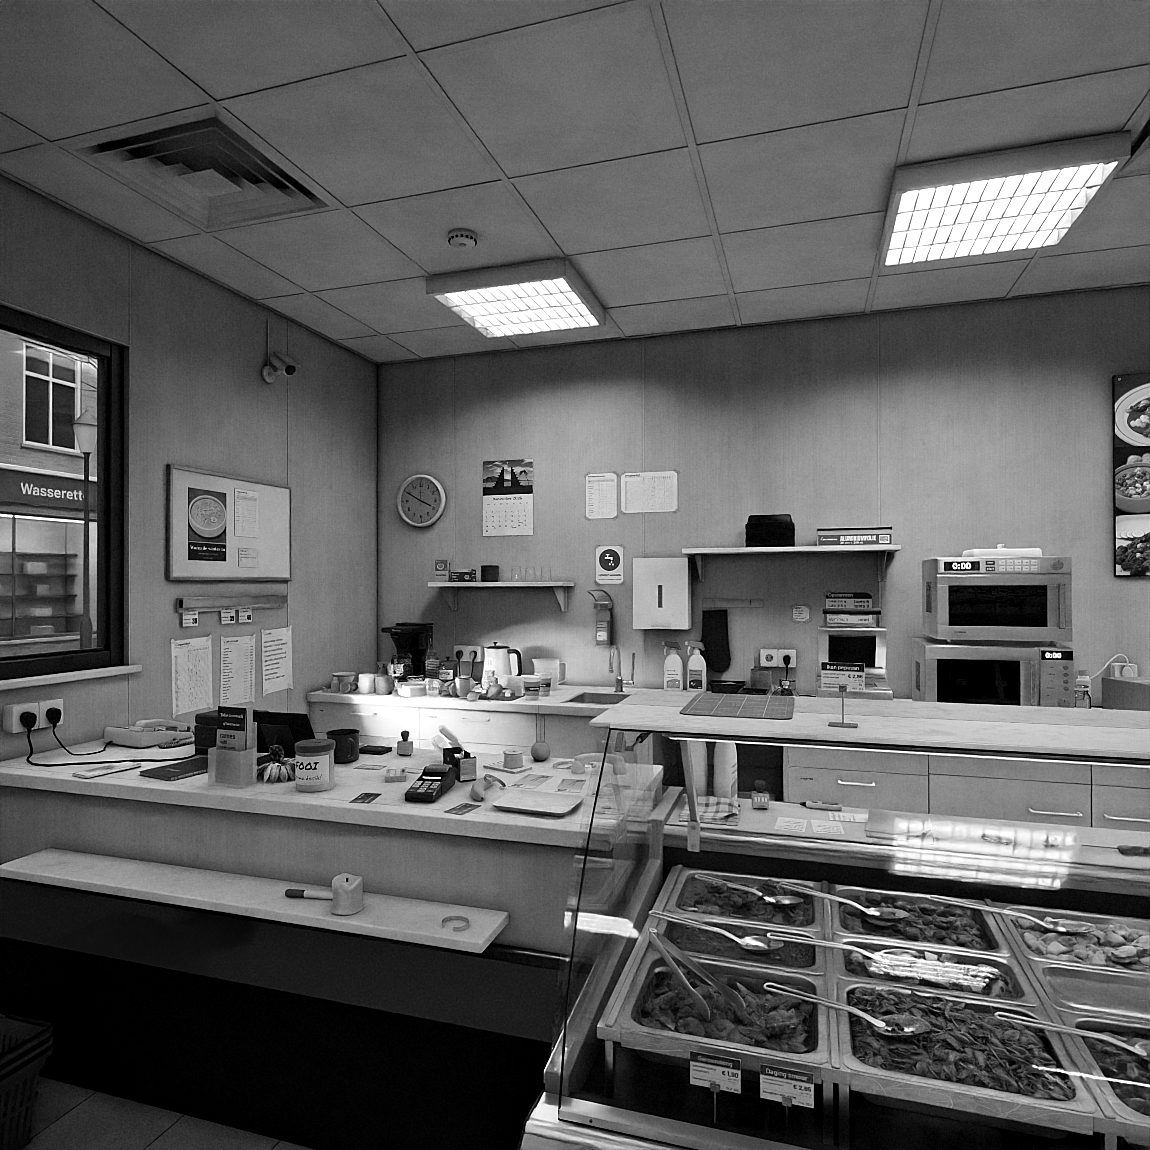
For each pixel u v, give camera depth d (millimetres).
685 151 2254
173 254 2956
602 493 4014
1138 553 3260
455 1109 1809
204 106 2035
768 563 3753
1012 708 1565
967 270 3131
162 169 2353
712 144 2218
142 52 1833
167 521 2972
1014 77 1934
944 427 3516
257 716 2319
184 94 1990
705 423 3853
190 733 2686
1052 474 3381
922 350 3547
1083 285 3294
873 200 2555
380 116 2087
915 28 1761
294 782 2093
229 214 2646
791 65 1886
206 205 2550
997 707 1578
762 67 1893
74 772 2212
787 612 3724
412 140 2201
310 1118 1933
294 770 2121
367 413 4339
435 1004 1807
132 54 1839
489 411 4220
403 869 1842
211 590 3195
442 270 3116
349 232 2775
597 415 4028
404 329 3838
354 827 1885
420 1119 1837
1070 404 3362
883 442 3596
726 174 2388
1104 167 2283
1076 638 3348
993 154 2256
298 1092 1944
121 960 2126
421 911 1759
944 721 1422
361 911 1760
